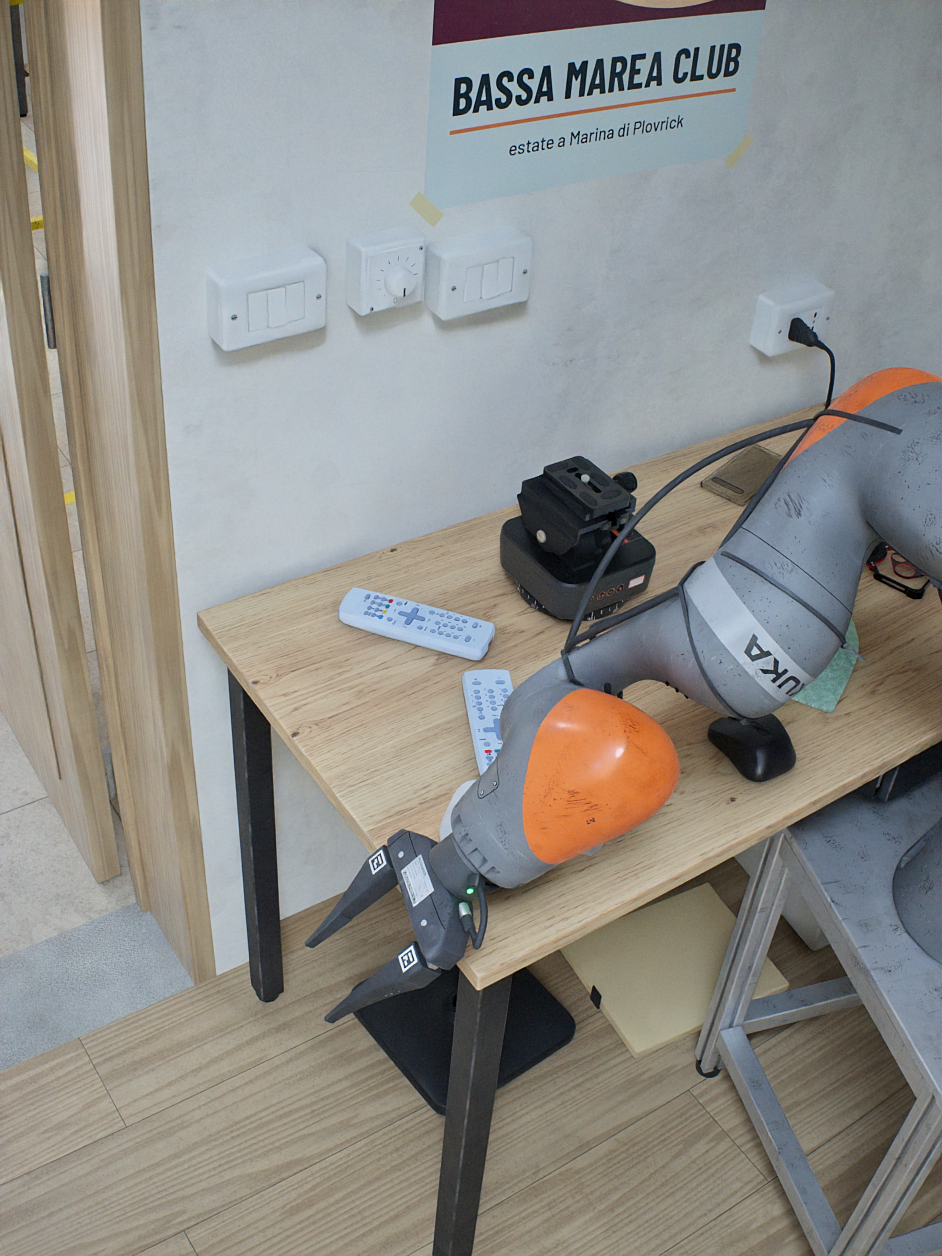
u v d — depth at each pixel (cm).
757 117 177.5
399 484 179.1
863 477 110.7
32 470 176.7
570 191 167.0
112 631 186.2
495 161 157.9
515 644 167.2
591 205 170.2
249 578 173.5
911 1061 147.1
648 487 195.3
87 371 158.8
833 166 191.5
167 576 165.6
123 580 173.1
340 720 155.2
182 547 164.4
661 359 194.2
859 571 116.4
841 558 113.7
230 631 165.6
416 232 154.2
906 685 166.0
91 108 131.2
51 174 145.9
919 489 105.2
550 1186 192.6
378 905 229.6
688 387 201.1
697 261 186.9
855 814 172.6
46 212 150.2
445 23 143.3
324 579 174.4
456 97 149.7
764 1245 186.8
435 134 151.0
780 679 112.7
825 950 228.7
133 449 152.5
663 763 117.4
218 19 128.8
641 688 162.6
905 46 185.6
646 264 181.7
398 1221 186.9
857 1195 193.4
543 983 220.5
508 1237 186.1
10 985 212.0
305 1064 205.8
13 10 478.0
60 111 139.6
